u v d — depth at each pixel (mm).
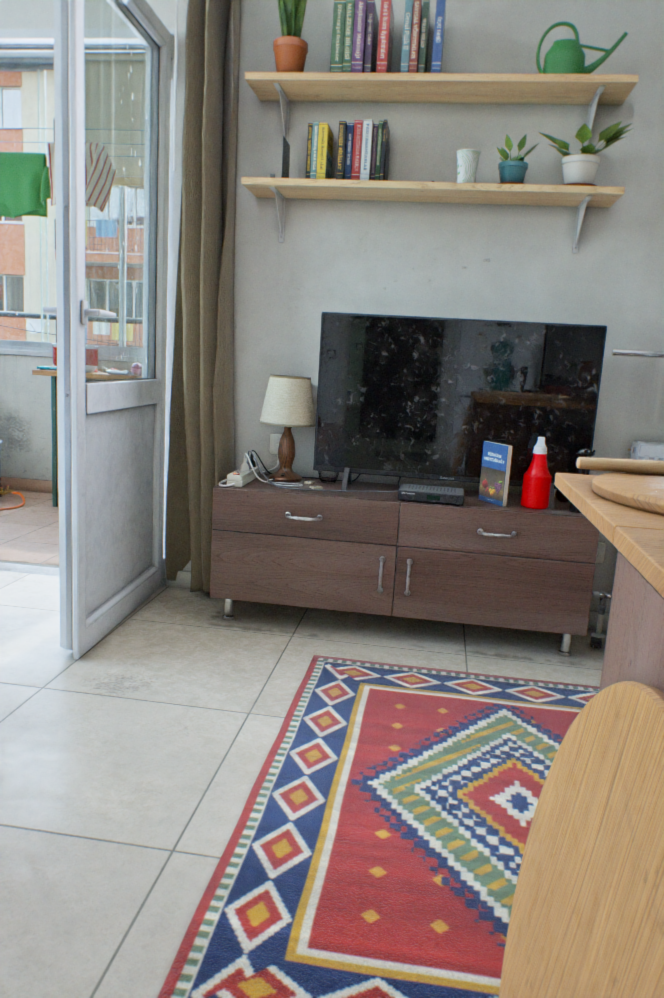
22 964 1189
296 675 2325
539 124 2624
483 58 2614
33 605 2808
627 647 730
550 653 2626
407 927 1305
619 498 955
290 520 2604
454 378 2636
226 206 2786
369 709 2112
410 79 2457
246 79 2534
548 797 807
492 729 2036
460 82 2451
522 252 2706
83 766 1757
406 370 2655
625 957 520
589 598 2500
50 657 2353
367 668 2392
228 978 1177
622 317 2695
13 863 1417
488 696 2239
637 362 2714
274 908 1331
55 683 2176
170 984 1160
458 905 1365
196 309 2766
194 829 1549
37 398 4829
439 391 2651
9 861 1422
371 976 1196
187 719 2009
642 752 575
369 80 2479
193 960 1208
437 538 2540
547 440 2627
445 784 1756
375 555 2582
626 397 2741
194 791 1682
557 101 2573
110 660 2357
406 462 2713
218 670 2329
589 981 574
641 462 1133
